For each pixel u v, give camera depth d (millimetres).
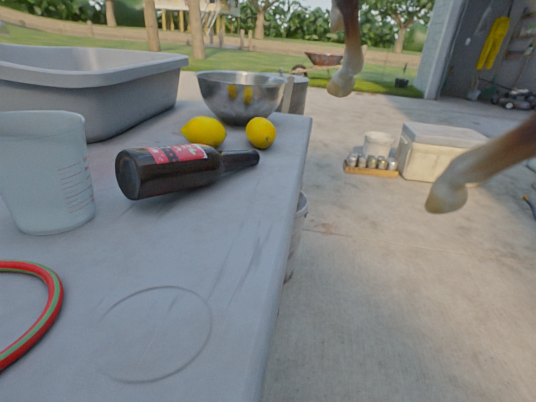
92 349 217
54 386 194
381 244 1659
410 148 2356
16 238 315
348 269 1456
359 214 1923
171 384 201
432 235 1782
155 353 219
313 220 1814
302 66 6735
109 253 307
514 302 1355
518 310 1315
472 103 6473
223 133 577
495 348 1135
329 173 2468
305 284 1343
